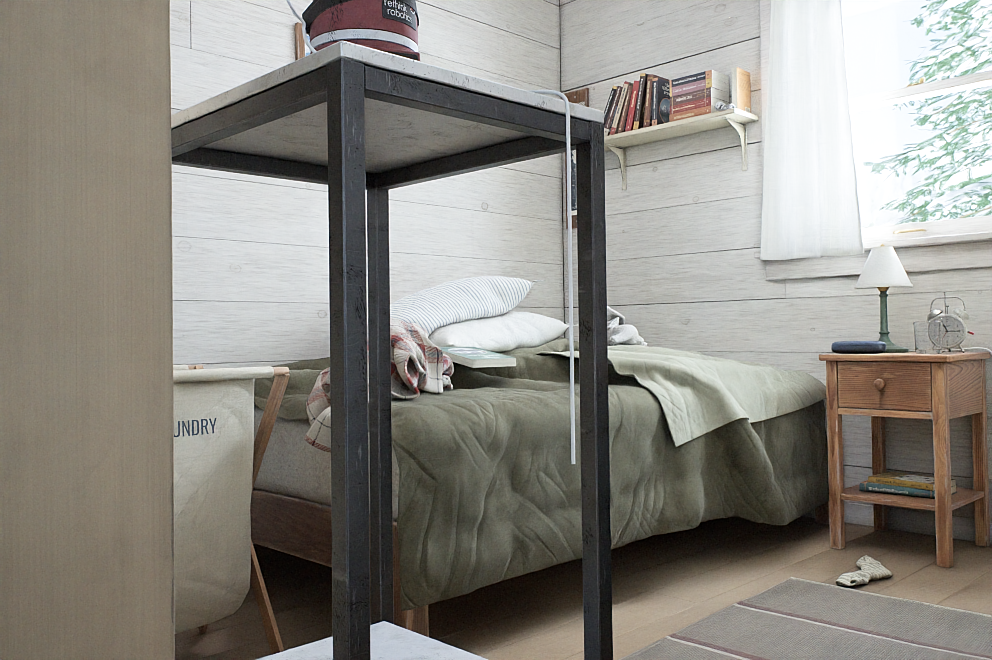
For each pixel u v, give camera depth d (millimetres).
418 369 1950
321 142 1148
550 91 980
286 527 2030
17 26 729
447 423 1768
